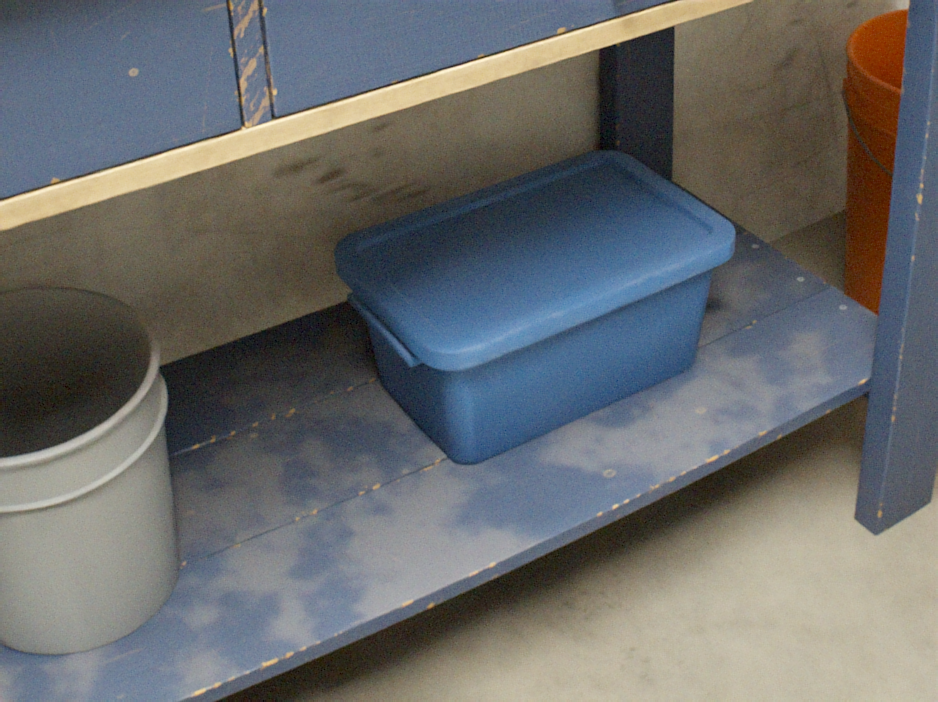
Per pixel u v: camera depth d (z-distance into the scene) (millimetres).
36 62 828
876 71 1925
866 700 1308
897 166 1357
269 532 1285
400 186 1678
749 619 1419
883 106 1730
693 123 1908
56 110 845
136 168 887
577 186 1533
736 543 1523
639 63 1759
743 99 1946
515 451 1386
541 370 1360
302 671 1370
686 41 1852
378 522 1297
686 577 1480
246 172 1558
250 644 1158
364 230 1456
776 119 1996
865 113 1767
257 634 1168
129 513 1122
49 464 1049
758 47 1929
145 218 1507
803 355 1508
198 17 877
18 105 830
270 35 909
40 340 1261
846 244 1910
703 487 1609
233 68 903
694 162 1934
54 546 1081
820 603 1433
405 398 1427
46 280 1464
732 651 1380
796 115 2017
